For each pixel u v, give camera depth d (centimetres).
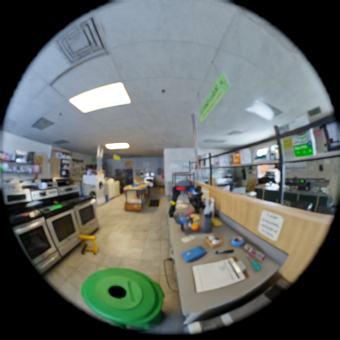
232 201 92.9
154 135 380.7
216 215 120.6
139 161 994.4
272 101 122.4
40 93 46.9
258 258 32.1
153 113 223.9
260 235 46.6
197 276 34.8
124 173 974.5
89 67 68.6
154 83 129.5
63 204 116.6
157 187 943.6
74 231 116.5
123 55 69.6
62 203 119.1
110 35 35.2
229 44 49.5
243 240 55.2
